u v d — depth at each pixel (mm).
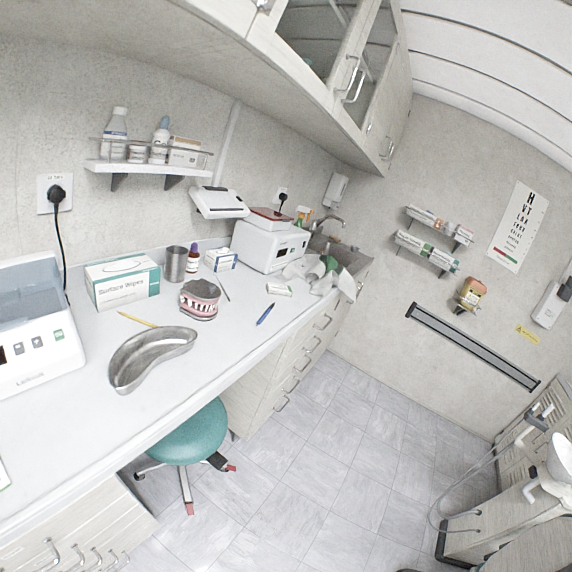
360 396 1662
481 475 1130
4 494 96
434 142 1209
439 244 1394
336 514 863
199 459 582
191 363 428
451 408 1593
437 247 1407
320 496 942
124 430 268
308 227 1533
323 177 1388
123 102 354
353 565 624
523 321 1176
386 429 1432
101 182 423
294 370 1046
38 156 266
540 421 560
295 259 987
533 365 1168
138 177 501
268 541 690
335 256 1619
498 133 961
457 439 1439
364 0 316
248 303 671
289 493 927
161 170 457
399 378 1781
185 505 732
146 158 490
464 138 1097
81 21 126
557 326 1025
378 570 597
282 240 810
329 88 461
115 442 246
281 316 667
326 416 1426
